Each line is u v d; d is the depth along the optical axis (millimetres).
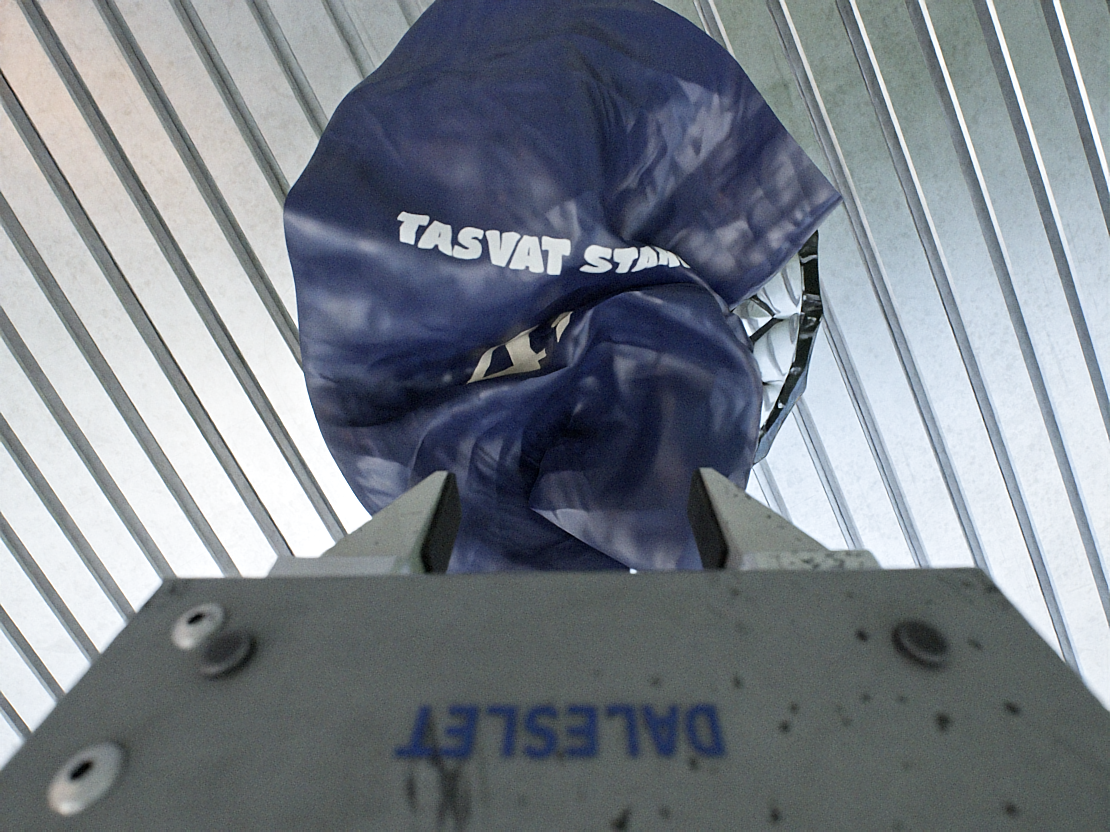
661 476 215
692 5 272
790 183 193
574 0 197
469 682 58
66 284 282
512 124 173
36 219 276
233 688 58
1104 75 285
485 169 179
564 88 172
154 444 306
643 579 71
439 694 57
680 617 66
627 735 53
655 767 50
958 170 290
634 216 224
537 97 172
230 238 283
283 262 285
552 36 181
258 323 289
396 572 91
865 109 283
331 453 209
